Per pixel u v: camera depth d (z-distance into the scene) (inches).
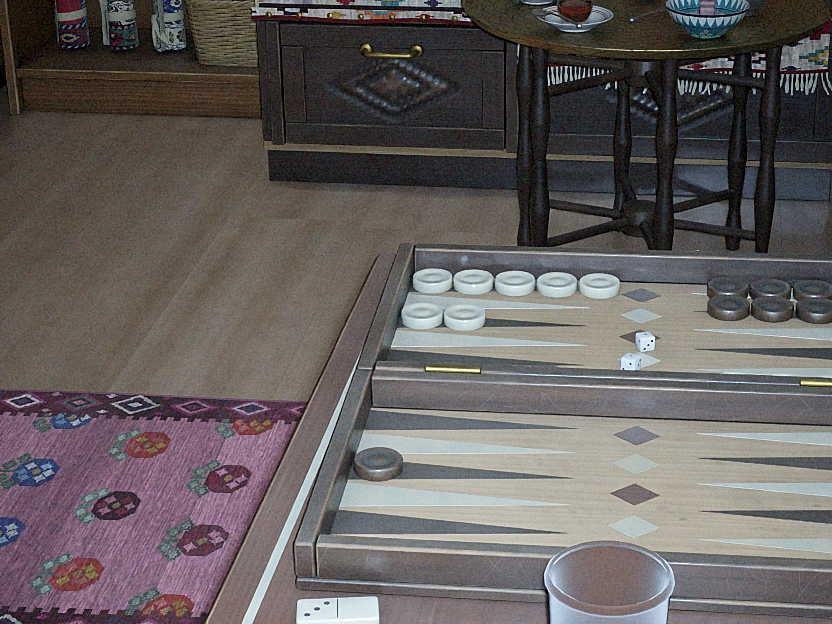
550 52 122.88
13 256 120.29
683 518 44.66
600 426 49.14
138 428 97.06
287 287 114.57
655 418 49.51
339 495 45.51
